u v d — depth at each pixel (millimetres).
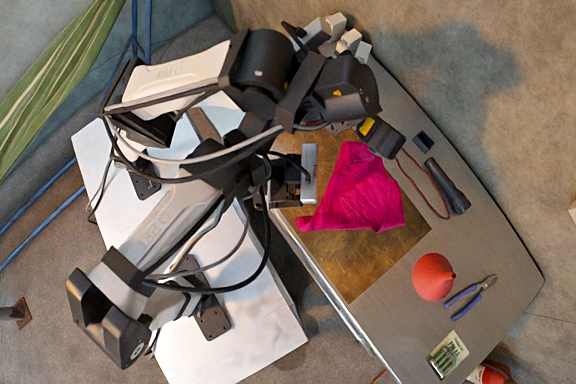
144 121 442
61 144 1762
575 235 563
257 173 432
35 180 1709
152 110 418
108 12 944
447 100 754
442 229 769
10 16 1021
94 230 1623
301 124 372
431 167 784
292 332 706
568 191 534
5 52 1134
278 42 314
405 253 756
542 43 422
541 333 857
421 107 868
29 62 1292
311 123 375
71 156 1738
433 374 682
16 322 1483
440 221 774
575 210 505
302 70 324
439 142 826
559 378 837
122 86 1843
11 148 1156
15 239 1618
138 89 388
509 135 627
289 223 781
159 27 1765
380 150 487
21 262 1582
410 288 736
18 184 1707
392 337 709
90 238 1613
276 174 532
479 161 773
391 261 753
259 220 1619
